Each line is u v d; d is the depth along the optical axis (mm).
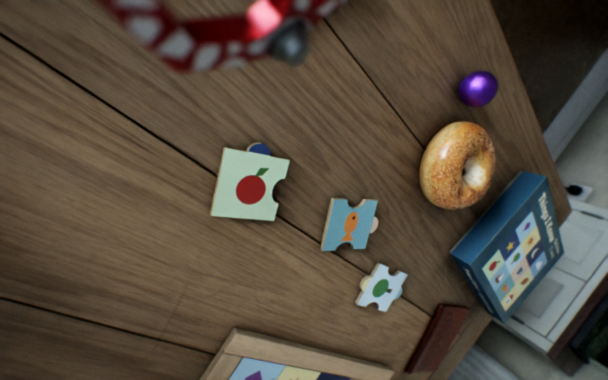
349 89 344
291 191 354
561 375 1335
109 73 244
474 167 429
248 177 318
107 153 262
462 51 398
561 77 1031
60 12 220
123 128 261
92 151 257
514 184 537
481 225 527
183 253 322
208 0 257
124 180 275
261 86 300
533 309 1232
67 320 292
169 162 286
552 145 1806
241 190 320
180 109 275
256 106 304
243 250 353
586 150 1695
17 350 282
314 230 388
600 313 1110
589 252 1199
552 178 609
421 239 490
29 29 216
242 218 339
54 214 260
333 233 395
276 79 304
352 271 444
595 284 1142
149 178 283
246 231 346
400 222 454
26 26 215
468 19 385
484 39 408
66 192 258
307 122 335
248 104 300
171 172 290
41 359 294
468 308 626
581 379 1291
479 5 386
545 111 1056
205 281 344
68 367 308
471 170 431
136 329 327
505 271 559
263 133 317
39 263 267
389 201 430
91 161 259
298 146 339
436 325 578
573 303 1157
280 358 420
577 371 1310
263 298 388
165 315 336
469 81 389
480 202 528
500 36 419
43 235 261
